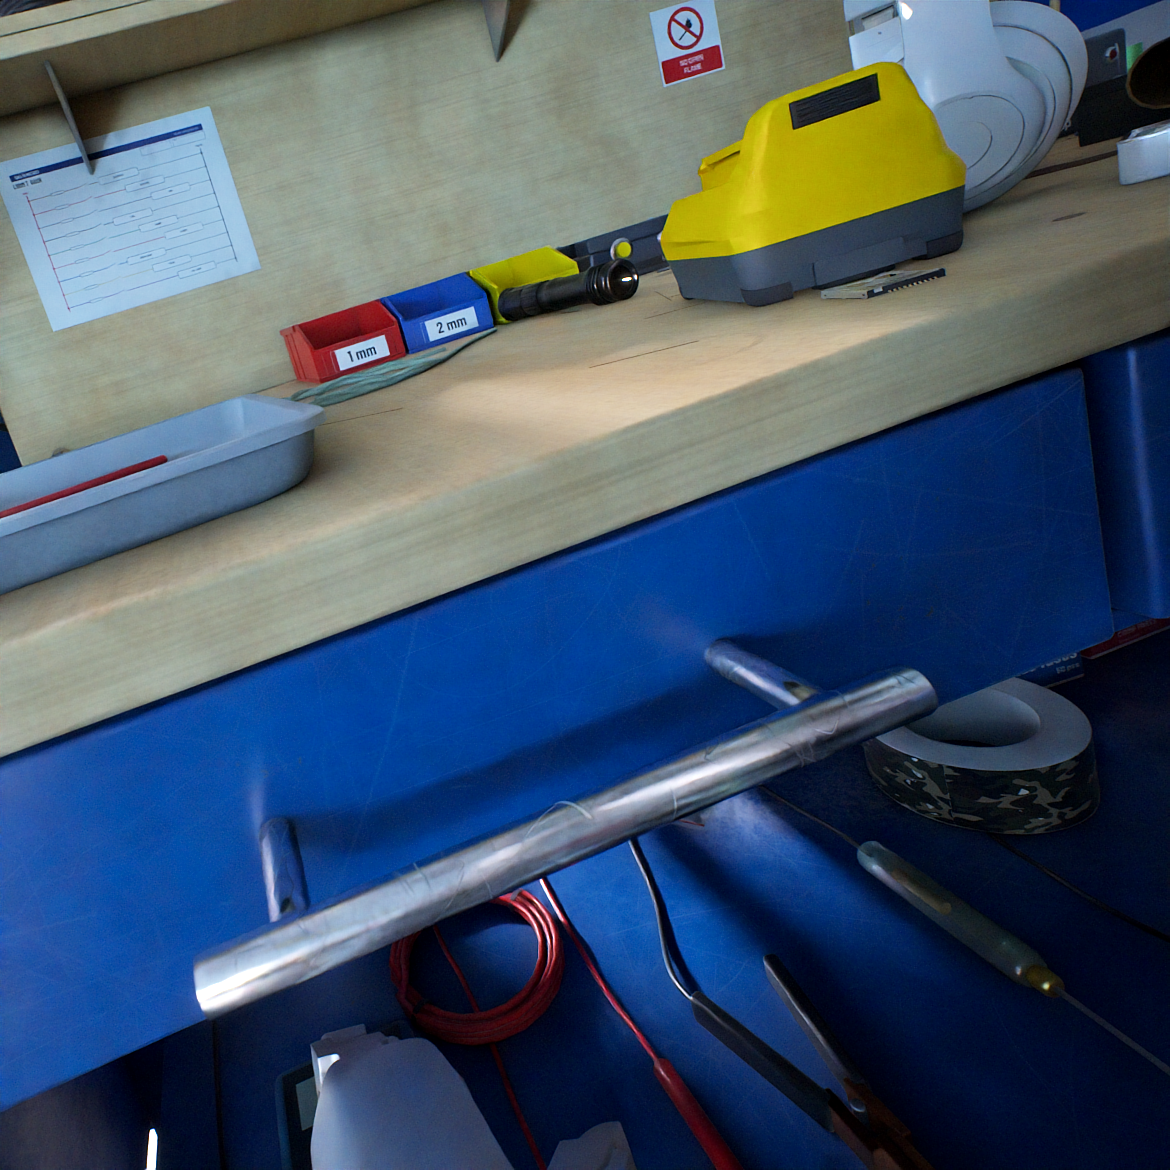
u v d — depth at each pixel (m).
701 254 0.335
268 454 0.221
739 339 0.251
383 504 0.186
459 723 0.195
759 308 0.300
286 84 0.699
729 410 0.190
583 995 0.477
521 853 0.154
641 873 0.551
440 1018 0.477
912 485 0.209
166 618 0.173
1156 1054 0.374
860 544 0.209
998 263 0.240
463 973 0.517
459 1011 0.491
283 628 0.178
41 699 0.170
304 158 0.711
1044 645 0.226
